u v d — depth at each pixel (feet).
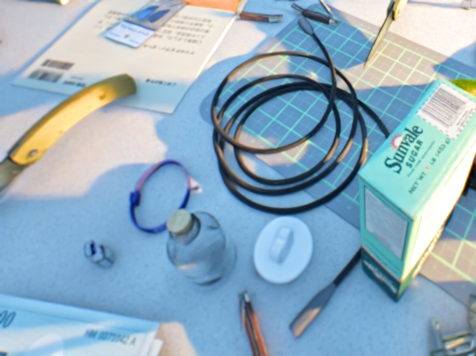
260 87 1.564
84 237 1.166
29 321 0.968
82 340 0.938
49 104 1.532
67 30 1.851
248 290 1.058
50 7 1.982
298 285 1.065
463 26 1.819
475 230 1.152
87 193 1.265
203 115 1.471
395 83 1.566
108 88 1.439
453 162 0.718
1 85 1.608
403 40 1.747
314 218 1.194
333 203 1.219
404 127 0.770
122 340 0.936
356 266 1.096
